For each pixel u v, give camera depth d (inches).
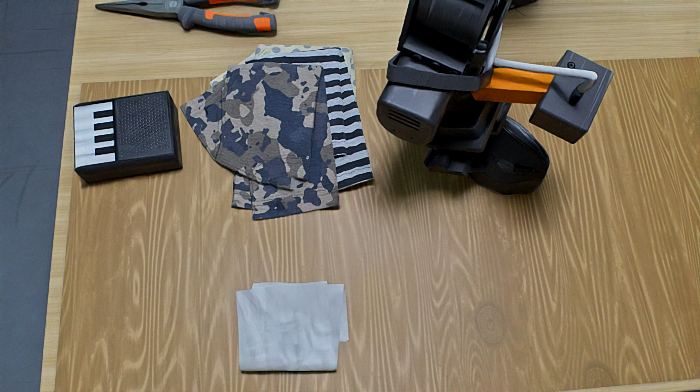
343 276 25.99
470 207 27.28
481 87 20.97
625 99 29.52
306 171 26.35
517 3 30.73
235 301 25.45
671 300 26.14
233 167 27.05
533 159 25.49
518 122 28.85
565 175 27.99
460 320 25.52
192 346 24.76
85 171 25.78
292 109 27.03
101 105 26.56
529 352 25.17
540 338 25.38
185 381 24.27
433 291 25.91
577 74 19.02
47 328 24.86
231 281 25.74
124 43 29.68
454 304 25.75
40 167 60.74
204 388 24.21
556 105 20.23
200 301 25.40
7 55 65.05
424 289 25.92
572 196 27.65
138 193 26.93
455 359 24.96
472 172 25.61
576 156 28.35
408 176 27.69
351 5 30.92
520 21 30.98
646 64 30.27
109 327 24.89
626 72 30.06
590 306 25.92
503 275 26.26
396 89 20.61
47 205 59.39
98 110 26.47
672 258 26.80
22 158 61.00
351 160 27.03
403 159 27.97
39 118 62.60
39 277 56.92
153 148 25.82
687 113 29.39
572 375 24.90
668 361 25.23
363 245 26.49
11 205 59.25
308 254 26.27
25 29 66.26
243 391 24.23
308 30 30.31
